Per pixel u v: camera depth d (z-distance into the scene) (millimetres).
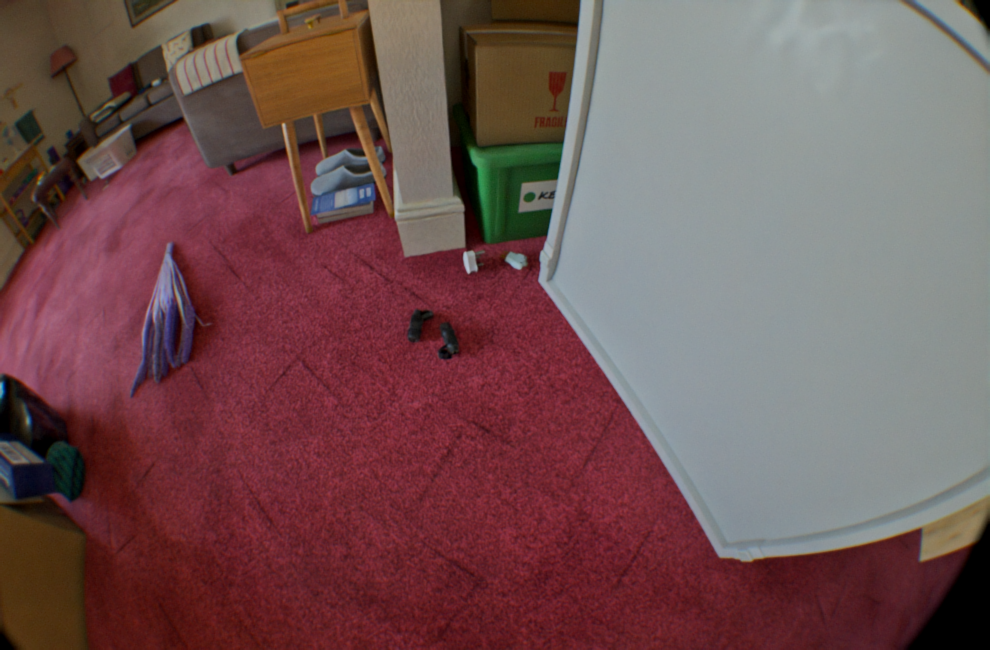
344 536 444
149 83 1990
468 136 716
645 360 520
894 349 111
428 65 522
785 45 148
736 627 221
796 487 222
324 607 348
